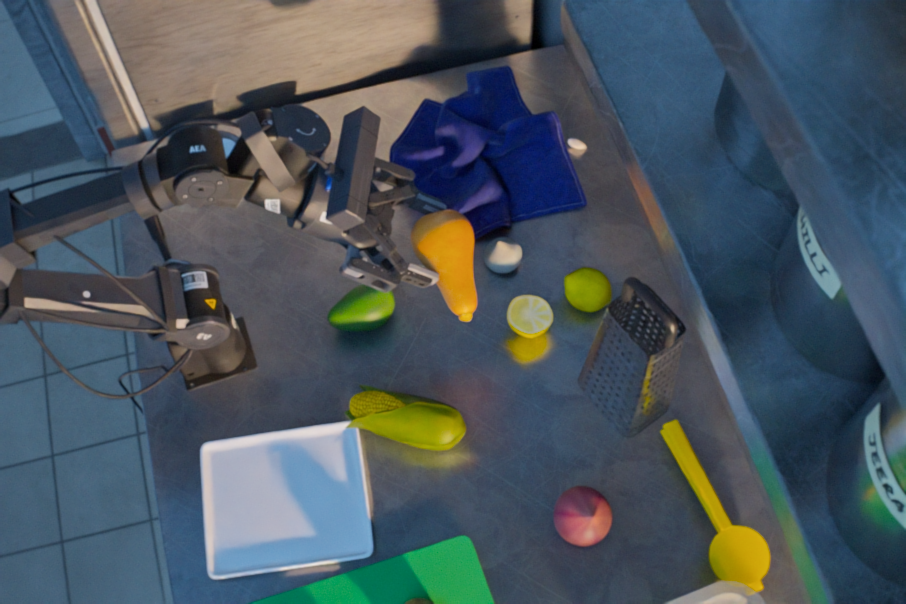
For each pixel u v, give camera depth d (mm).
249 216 1358
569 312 1277
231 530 1135
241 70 1390
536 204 1354
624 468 1173
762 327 603
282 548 1124
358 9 1354
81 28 1235
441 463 1180
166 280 1114
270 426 1207
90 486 2047
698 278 621
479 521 1145
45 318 1034
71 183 2438
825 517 543
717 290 617
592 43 719
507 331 1265
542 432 1197
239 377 1239
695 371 1233
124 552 1976
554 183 1370
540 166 1385
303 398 1224
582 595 1100
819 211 332
